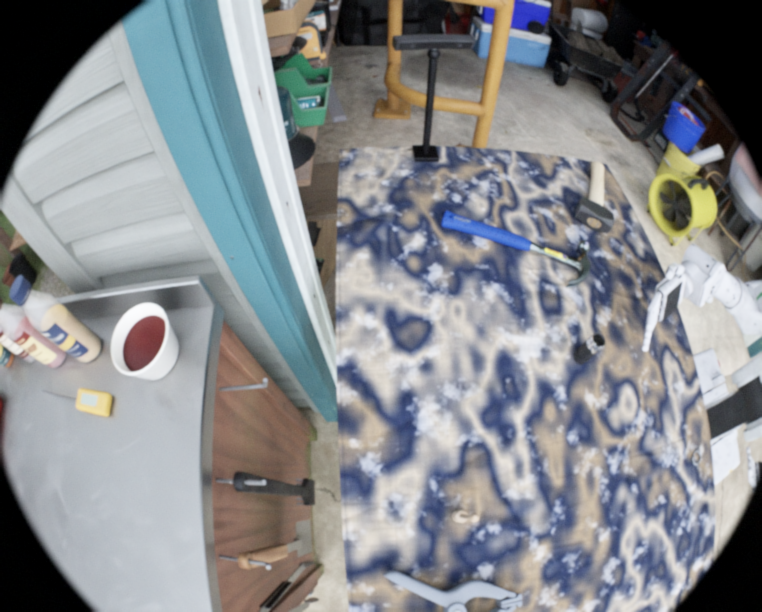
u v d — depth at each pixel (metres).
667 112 1.742
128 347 0.409
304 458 1.087
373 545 0.491
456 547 0.486
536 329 0.646
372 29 2.602
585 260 0.687
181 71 0.206
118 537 0.321
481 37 2.470
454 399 0.593
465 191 0.799
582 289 0.685
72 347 0.381
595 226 0.743
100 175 0.318
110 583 0.284
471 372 0.612
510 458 0.547
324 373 0.947
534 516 0.502
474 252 0.721
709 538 0.420
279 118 0.442
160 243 0.440
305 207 1.723
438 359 0.623
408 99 1.603
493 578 0.458
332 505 1.163
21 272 1.456
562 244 0.736
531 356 0.623
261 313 0.576
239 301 0.563
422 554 0.483
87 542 0.307
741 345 1.391
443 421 0.577
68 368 0.424
